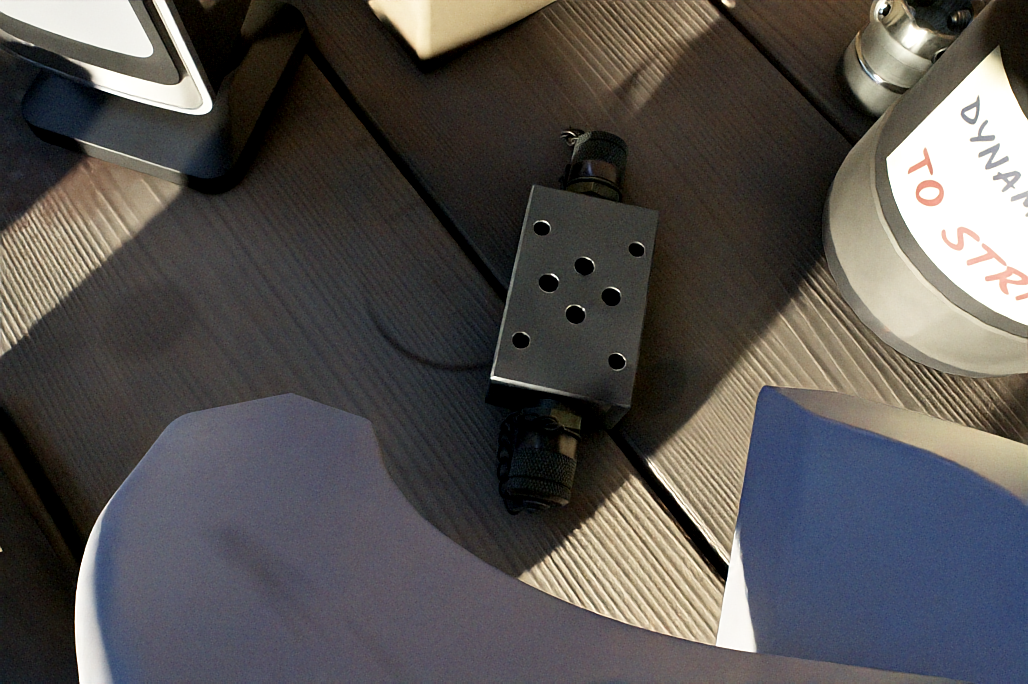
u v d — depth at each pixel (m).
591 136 0.289
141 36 0.230
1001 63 0.207
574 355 0.251
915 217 0.247
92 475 0.253
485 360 0.280
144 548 0.057
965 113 0.220
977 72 0.216
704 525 0.267
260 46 0.296
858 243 0.275
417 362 0.277
